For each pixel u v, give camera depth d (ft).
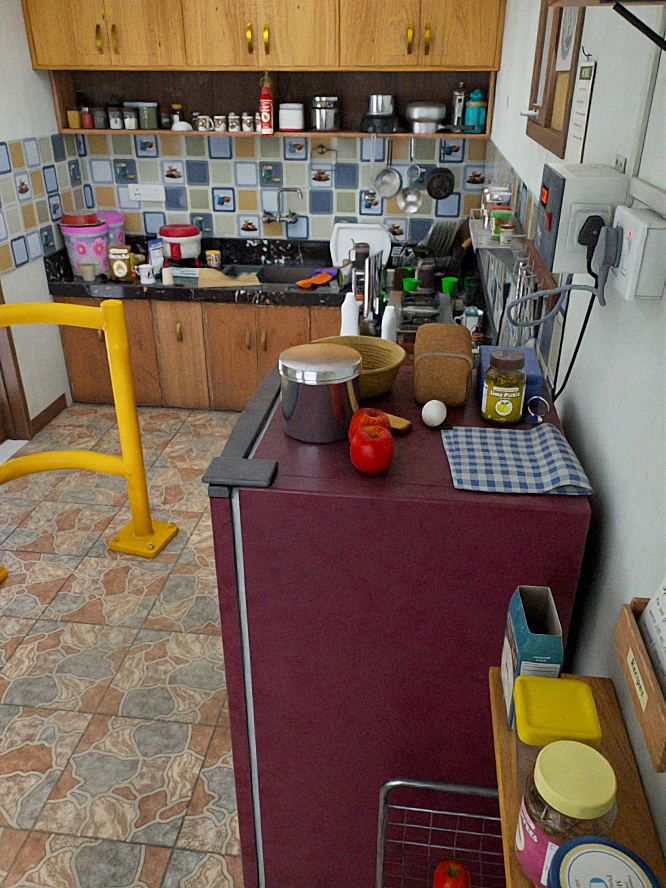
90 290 13.465
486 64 11.719
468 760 4.161
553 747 2.424
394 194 12.964
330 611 3.793
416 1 11.454
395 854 4.630
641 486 3.082
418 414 4.266
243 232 14.788
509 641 3.082
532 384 4.309
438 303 11.026
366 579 3.667
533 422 4.139
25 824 6.467
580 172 3.709
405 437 3.993
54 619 8.879
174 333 13.727
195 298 13.267
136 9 12.022
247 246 14.857
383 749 4.211
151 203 14.768
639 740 2.921
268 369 13.812
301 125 13.017
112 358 8.981
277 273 14.603
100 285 13.394
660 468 2.858
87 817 6.523
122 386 9.151
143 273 13.329
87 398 14.625
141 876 6.047
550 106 6.310
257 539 3.642
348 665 3.950
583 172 3.708
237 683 4.123
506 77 10.488
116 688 7.881
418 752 4.185
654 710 2.181
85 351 14.148
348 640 3.868
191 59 12.252
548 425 3.946
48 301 13.595
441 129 13.441
